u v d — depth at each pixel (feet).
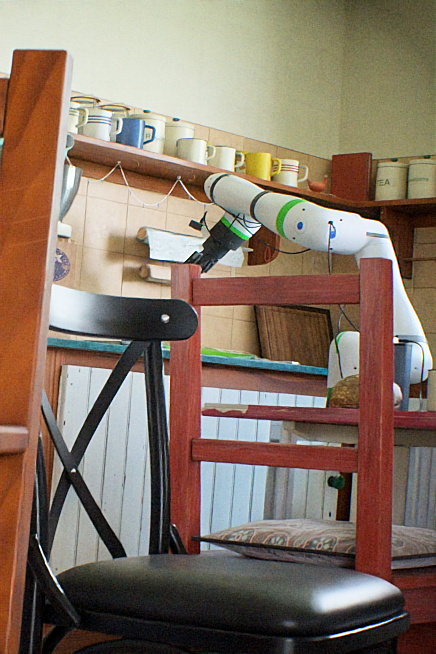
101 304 6.640
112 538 6.618
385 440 7.609
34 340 3.787
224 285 8.321
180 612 5.498
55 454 12.326
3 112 3.919
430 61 16.932
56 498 6.288
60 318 6.286
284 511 12.097
